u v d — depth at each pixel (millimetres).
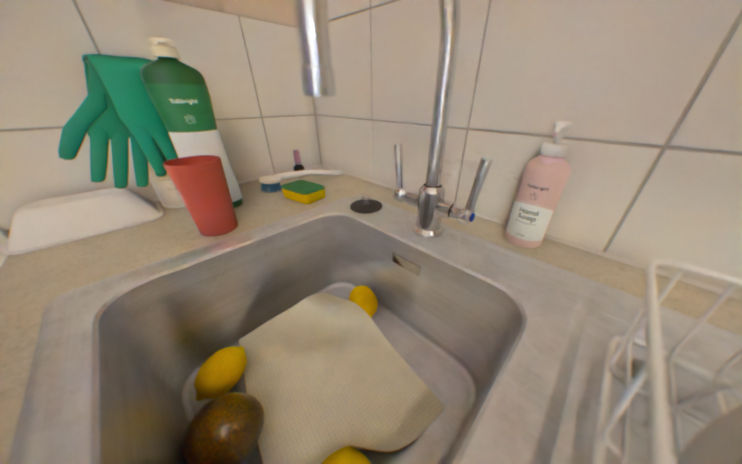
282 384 353
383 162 600
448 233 404
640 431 170
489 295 307
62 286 290
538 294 280
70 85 397
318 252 485
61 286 290
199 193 351
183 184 340
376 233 427
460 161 459
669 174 284
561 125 290
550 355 214
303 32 163
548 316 252
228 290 376
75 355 211
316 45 167
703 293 288
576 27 293
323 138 738
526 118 362
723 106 243
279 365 377
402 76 478
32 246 356
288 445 291
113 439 174
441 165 349
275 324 388
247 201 527
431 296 380
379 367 374
